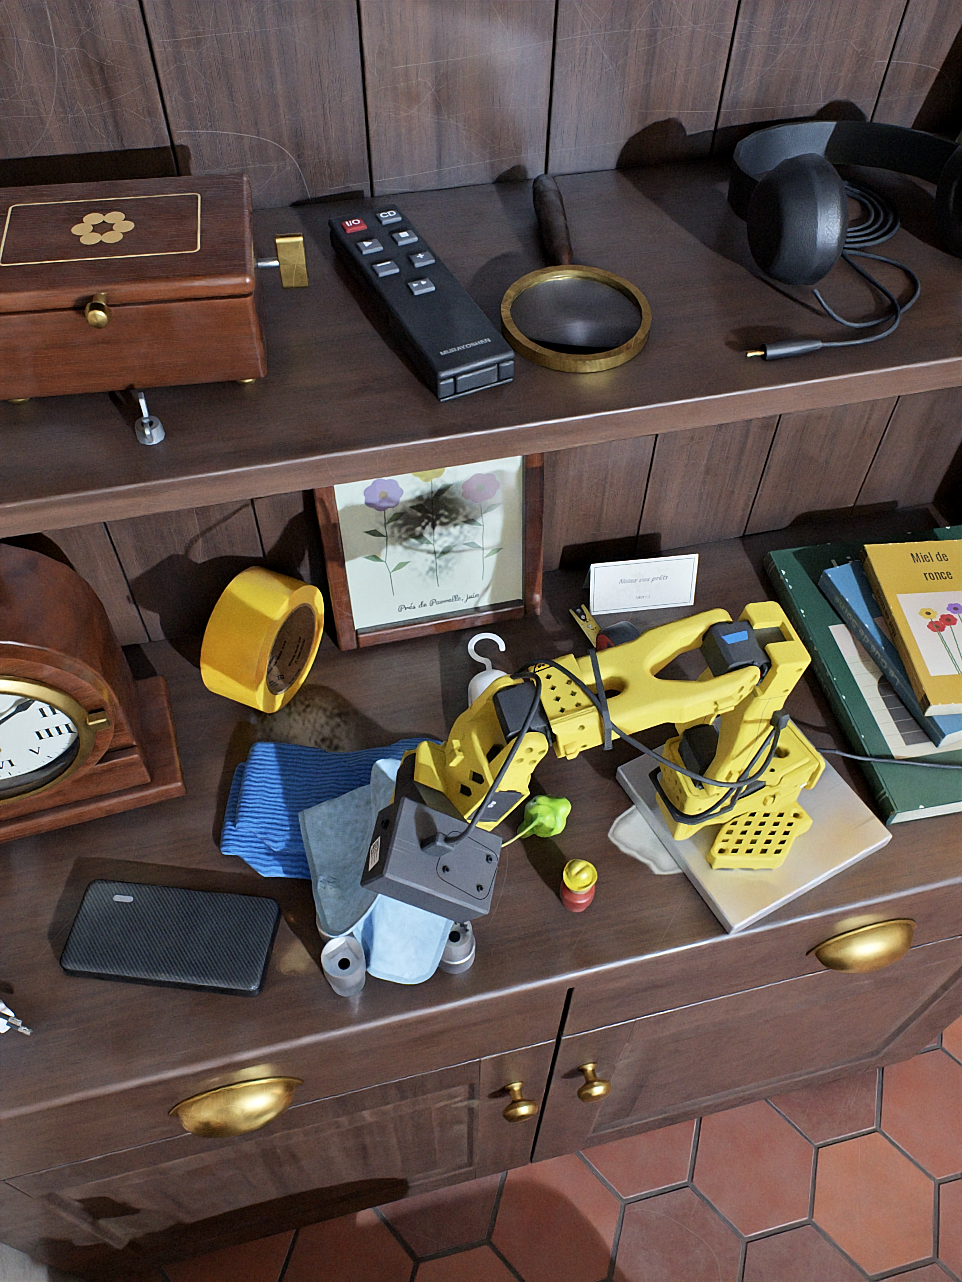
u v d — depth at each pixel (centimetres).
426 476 84.8
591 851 83.0
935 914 91.0
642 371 56.6
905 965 102.3
